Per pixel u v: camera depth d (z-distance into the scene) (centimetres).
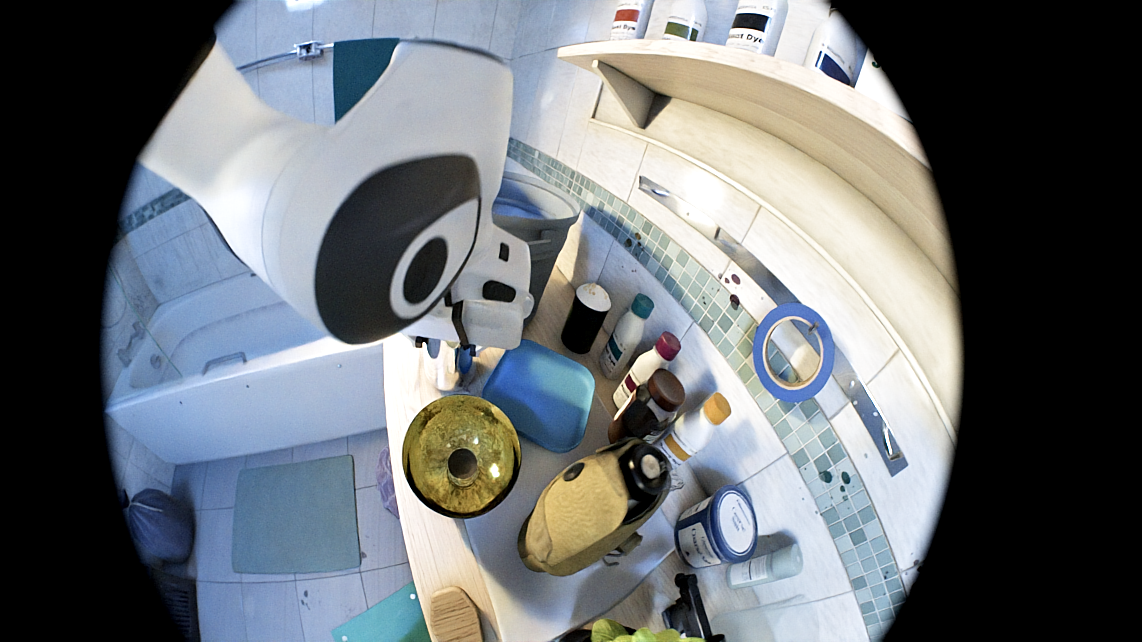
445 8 51.4
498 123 11.7
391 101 7.2
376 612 62.1
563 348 53.3
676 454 35.9
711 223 31.4
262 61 28.8
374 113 7.0
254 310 87.8
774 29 7.9
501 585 25.1
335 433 95.2
